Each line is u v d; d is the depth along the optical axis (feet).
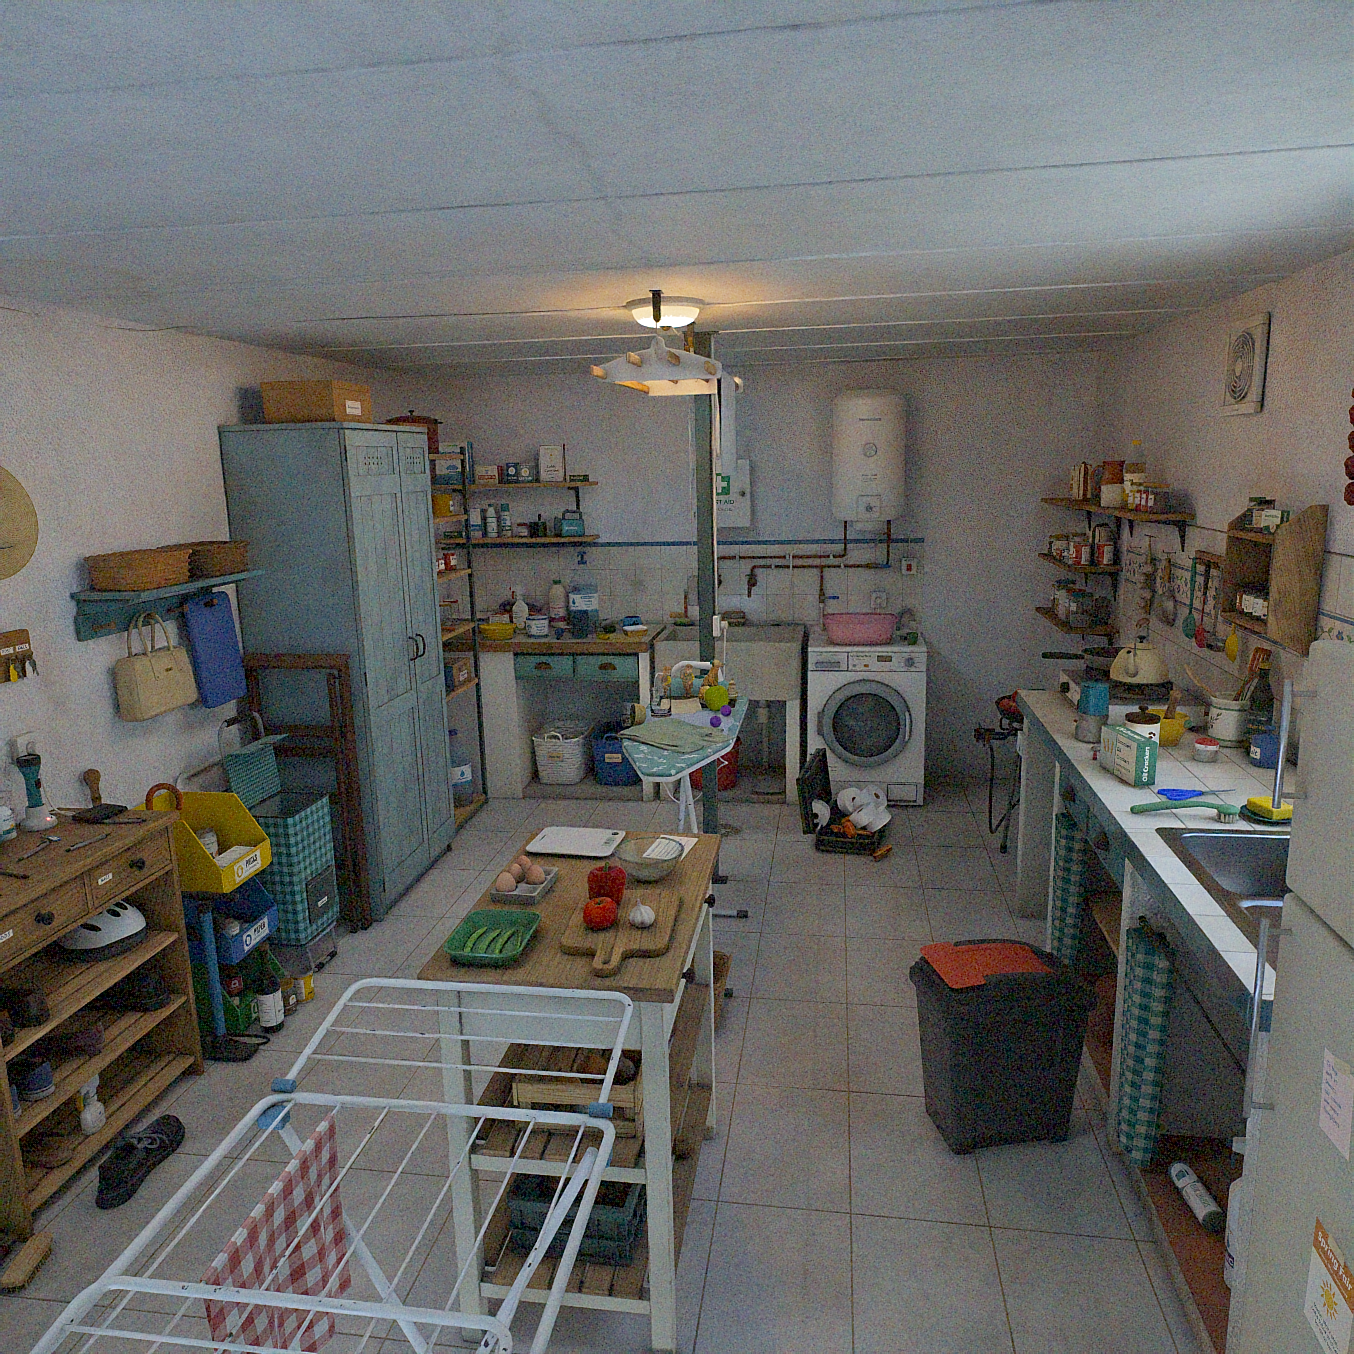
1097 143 5.601
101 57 4.124
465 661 17.801
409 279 9.066
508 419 19.377
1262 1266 5.592
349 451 12.632
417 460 14.720
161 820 9.696
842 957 12.528
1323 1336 4.894
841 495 17.568
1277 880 8.057
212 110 4.677
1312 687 5.039
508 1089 7.487
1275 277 10.119
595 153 5.534
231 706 13.111
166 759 11.848
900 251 8.385
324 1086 10.190
